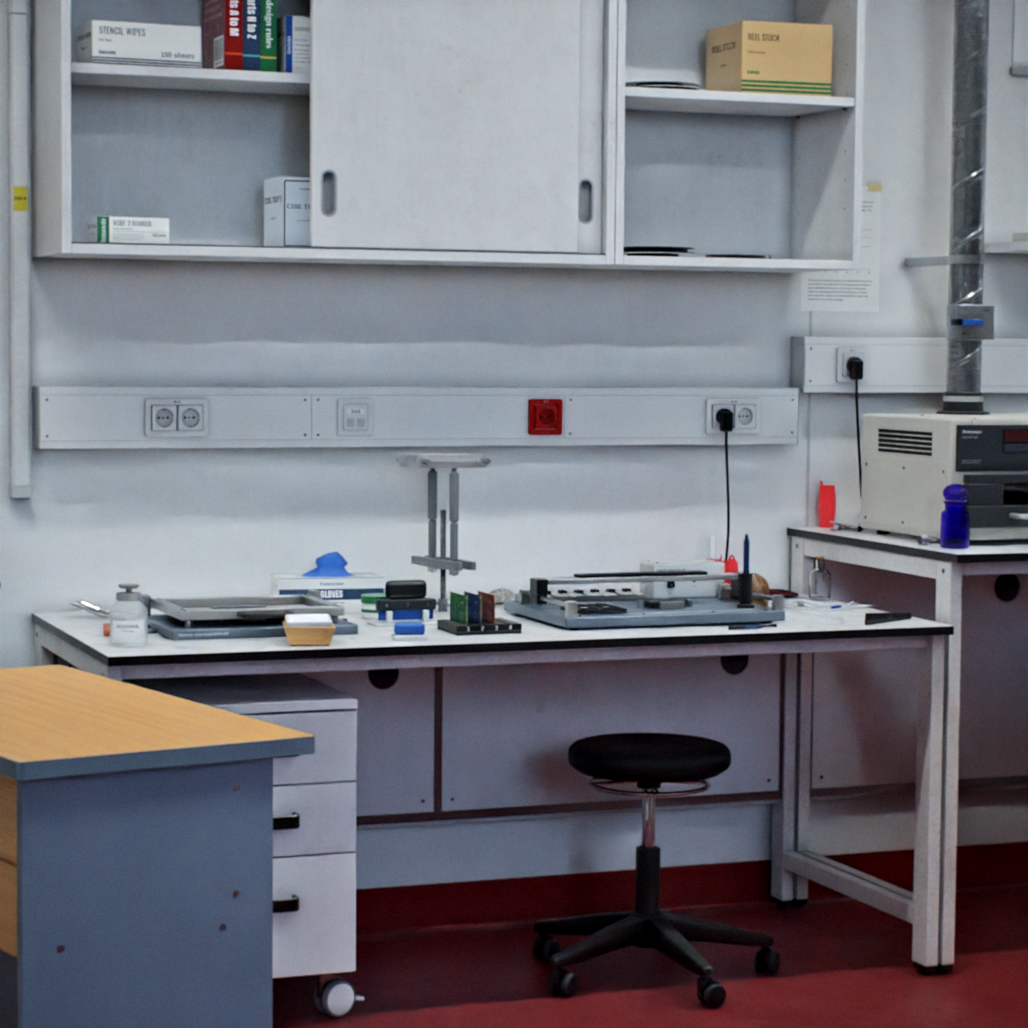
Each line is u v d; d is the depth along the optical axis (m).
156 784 3.572
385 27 5.272
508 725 5.755
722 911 6.010
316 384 5.615
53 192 5.131
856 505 6.120
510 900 5.865
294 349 5.591
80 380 5.427
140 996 3.580
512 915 5.870
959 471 5.520
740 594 5.382
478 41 5.347
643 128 5.825
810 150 5.874
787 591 5.901
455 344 5.725
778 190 5.959
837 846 6.167
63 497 5.431
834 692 6.049
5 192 5.342
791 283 6.016
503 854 5.854
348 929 4.978
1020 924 5.904
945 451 5.530
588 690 5.820
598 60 5.469
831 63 5.677
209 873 3.627
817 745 6.043
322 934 4.960
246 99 5.488
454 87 5.335
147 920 3.578
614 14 5.446
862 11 5.658
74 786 3.503
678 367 5.926
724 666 5.936
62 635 5.100
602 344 5.853
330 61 5.235
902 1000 5.211
